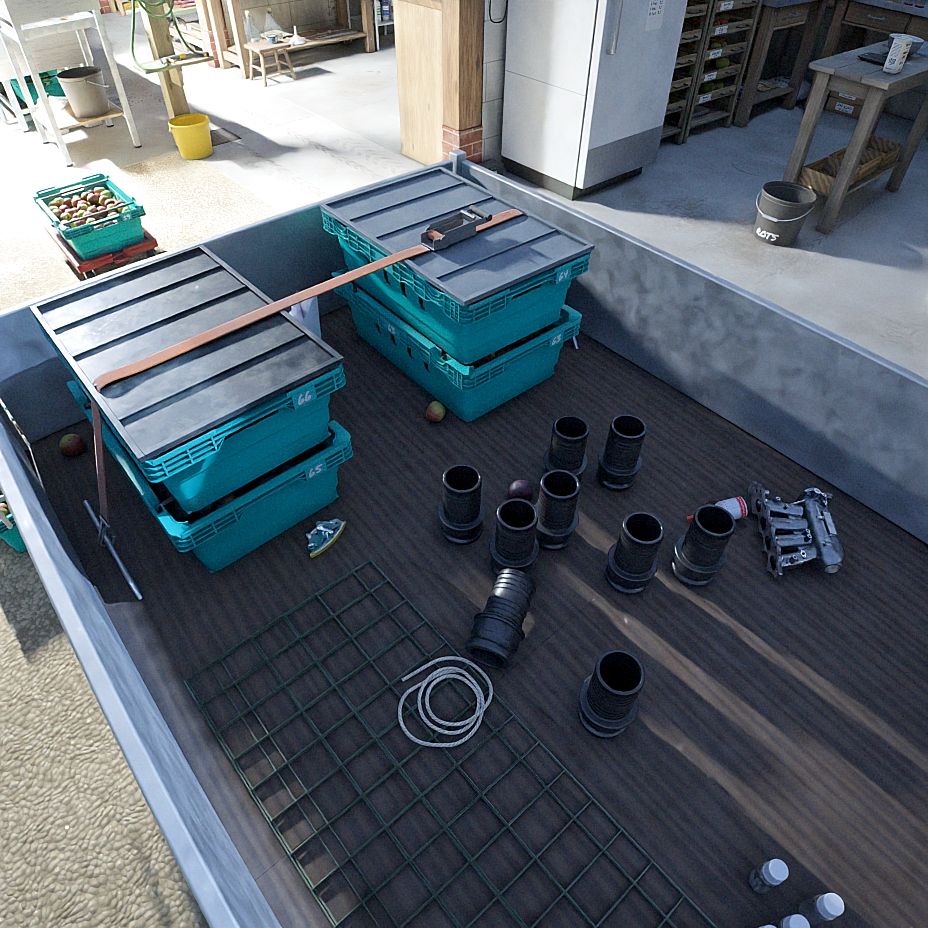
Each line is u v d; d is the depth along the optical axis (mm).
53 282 3276
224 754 1080
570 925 914
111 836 1507
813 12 4868
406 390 1754
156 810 700
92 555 1361
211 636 1235
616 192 4086
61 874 1444
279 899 932
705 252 3552
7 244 3573
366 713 1135
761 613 1283
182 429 1069
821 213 3948
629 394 1754
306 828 1002
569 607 1291
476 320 1393
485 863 971
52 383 1544
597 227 1705
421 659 1209
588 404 1723
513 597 1197
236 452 1177
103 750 1651
